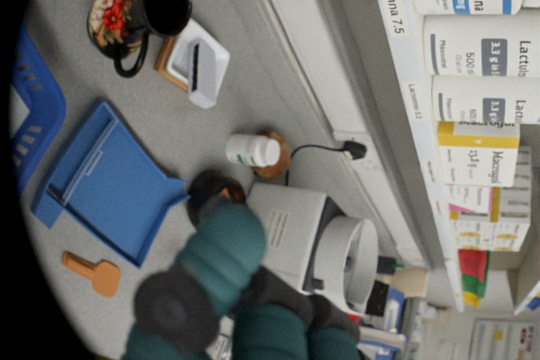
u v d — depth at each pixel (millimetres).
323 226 580
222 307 53
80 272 254
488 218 617
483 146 449
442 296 2289
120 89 353
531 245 1193
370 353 1347
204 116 525
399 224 1141
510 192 639
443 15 350
